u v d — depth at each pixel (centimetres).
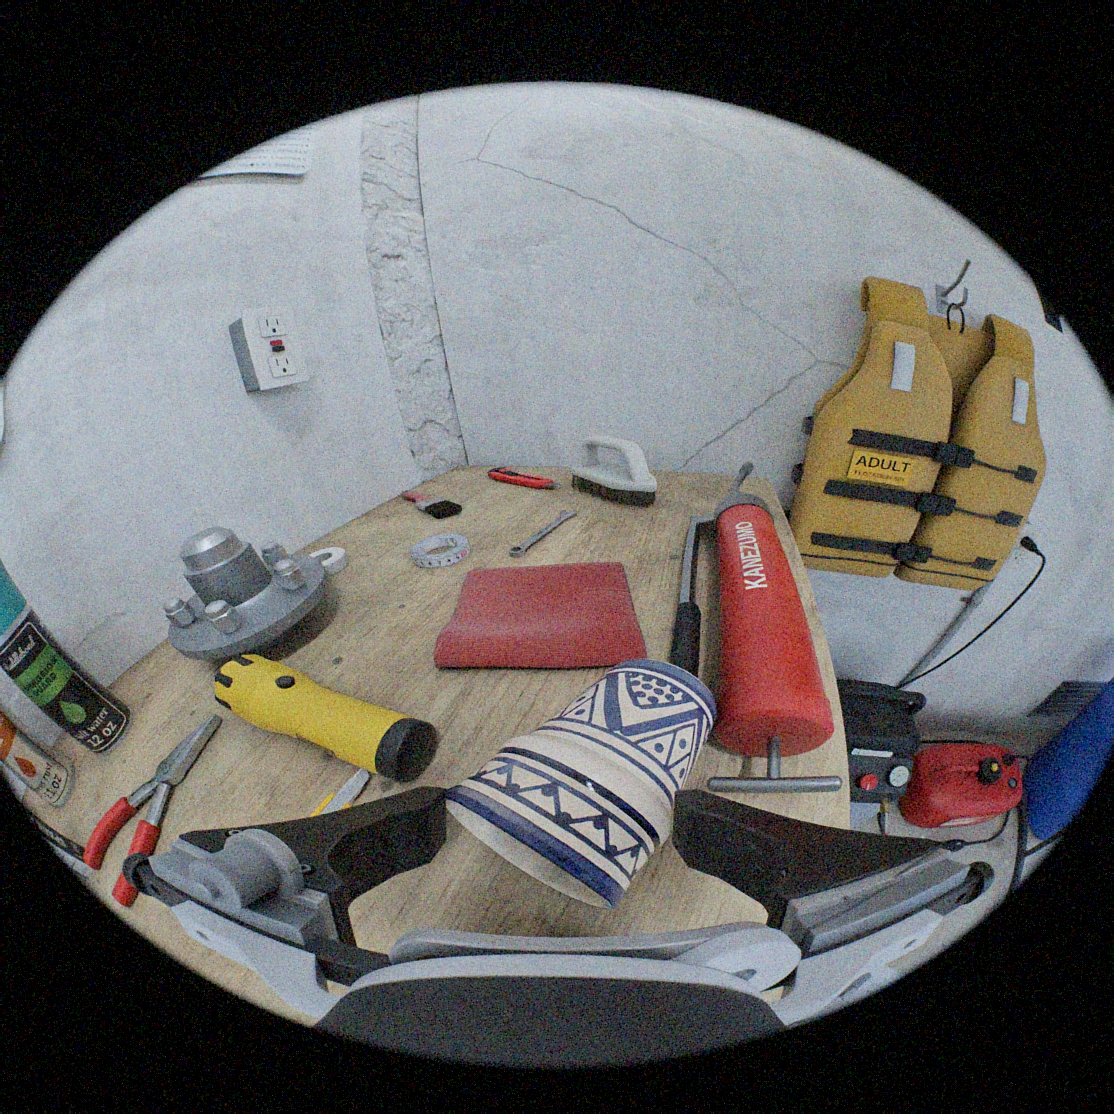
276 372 32.2
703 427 58.5
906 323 29.6
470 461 79.5
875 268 29.3
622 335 52.3
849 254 29.6
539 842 8.7
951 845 45.5
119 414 20.9
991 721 70.4
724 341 47.6
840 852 5.3
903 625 66.9
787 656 16.9
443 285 53.6
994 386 27.2
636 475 46.0
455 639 25.3
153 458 26.0
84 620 21.4
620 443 45.7
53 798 9.0
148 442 25.0
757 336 45.2
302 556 33.7
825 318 38.9
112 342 16.2
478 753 19.3
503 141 28.0
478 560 38.8
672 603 29.9
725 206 31.2
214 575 23.2
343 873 6.3
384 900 11.6
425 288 52.9
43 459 14.5
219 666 26.2
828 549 54.3
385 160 27.8
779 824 7.6
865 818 56.0
